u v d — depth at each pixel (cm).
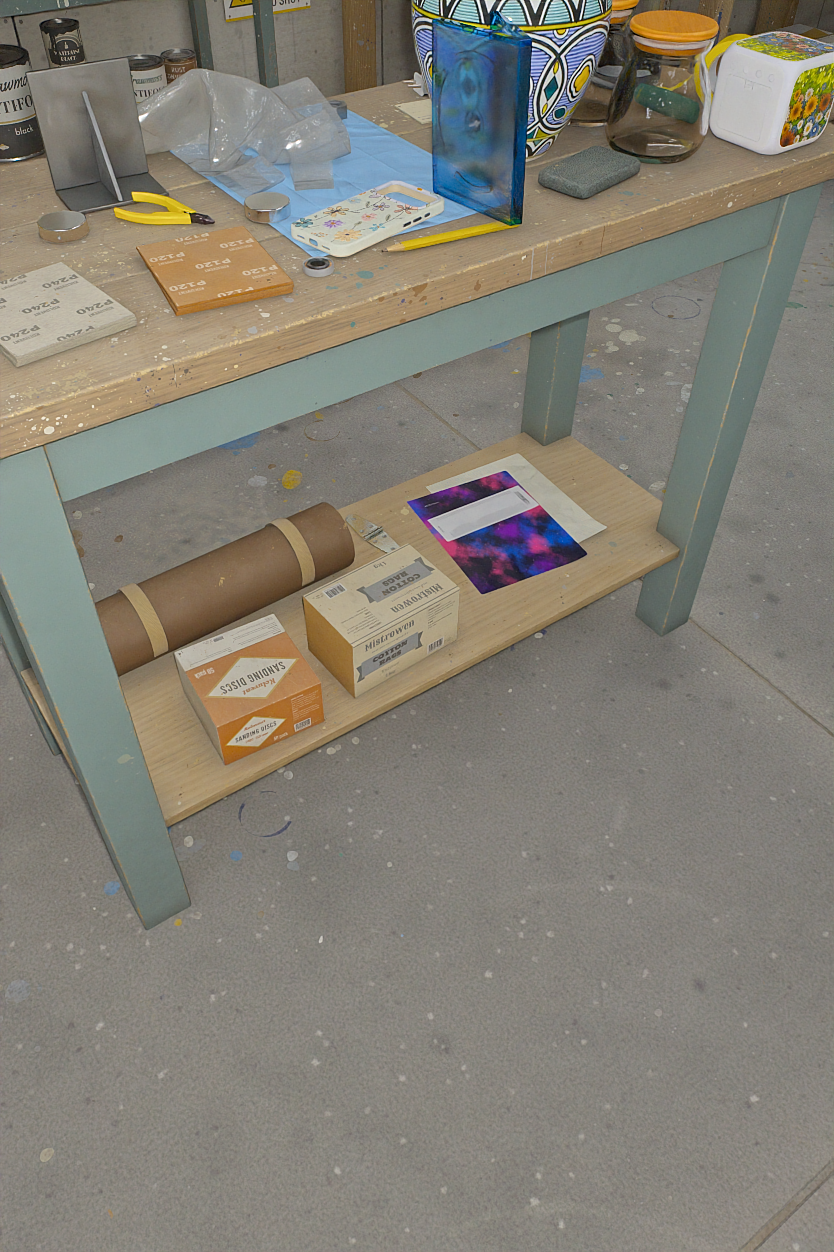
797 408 239.6
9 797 157.6
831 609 189.7
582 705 172.1
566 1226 115.4
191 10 244.9
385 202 103.3
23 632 95.3
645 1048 130.1
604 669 178.2
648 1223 115.7
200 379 85.7
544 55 101.9
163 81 230.7
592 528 172.0
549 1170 119.6
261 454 224.6
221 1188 118.0
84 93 102.2
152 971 137.1
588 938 141.1
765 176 114.1
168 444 92.4
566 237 101.4
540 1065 128.4
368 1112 124.2
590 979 136.7
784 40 115.9
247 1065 128.2
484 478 182.5
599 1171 119.6
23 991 134.9
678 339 263.1
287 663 137.3
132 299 90.8
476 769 162.1
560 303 112.3
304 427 232.4
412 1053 129.4
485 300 105.1
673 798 158.3
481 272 97.3
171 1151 120.8
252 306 90.0
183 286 90.4
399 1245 113.9
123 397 82.3
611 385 246.5
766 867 149.5
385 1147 121.3
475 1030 131.6
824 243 306.1
